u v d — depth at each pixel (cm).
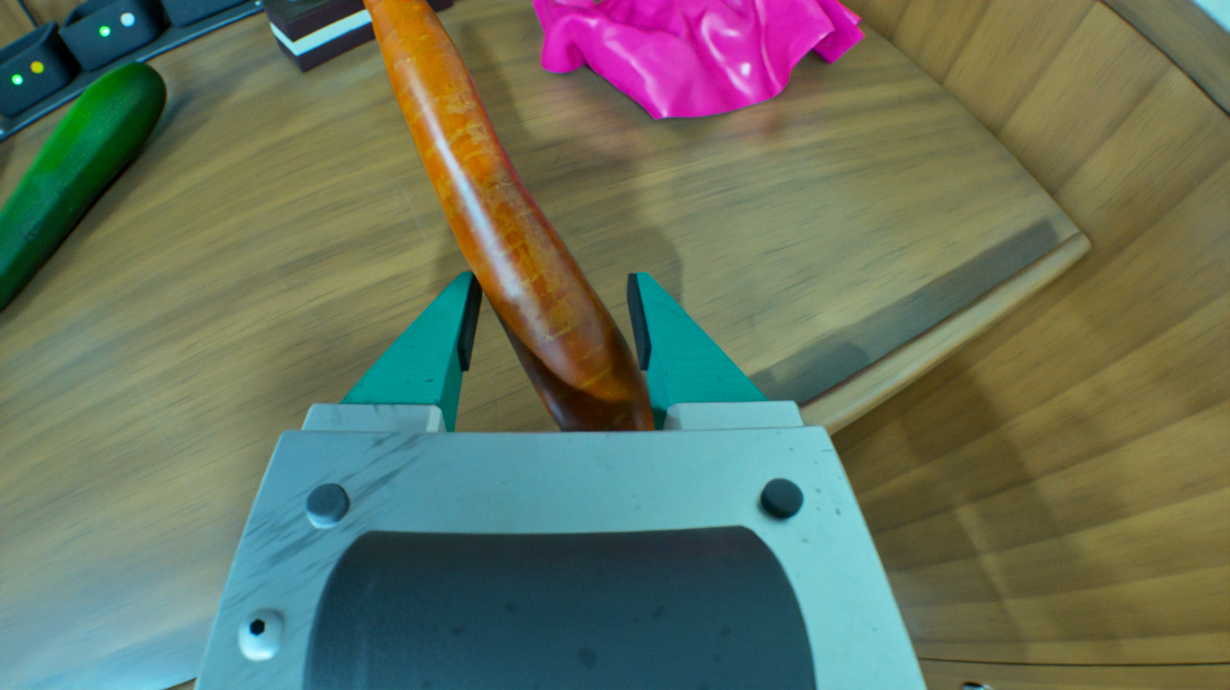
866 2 34.9
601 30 24.1
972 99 31.0
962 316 19.5
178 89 27.4
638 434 7.7
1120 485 29.4
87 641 13.3
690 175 24.9
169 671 13.5
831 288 22.5
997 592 45.4
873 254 23.6
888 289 22.7
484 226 12.4
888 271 23.2
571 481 7.0
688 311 21.3
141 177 23.5
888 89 30.9
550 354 12.8
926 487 52.4
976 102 30.8
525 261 12.5
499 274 12.6
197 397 18.2
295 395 18.6
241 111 26.1
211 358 19.0
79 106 19.3
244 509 16.5
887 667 5.1
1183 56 16.3
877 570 6.1
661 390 11.0
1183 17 15.3
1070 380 31.9
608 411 13.0
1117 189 23.6
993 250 24.8
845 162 26.5
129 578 14.7
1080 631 35.3
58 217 19.7
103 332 19.1
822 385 20.3
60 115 26.7
